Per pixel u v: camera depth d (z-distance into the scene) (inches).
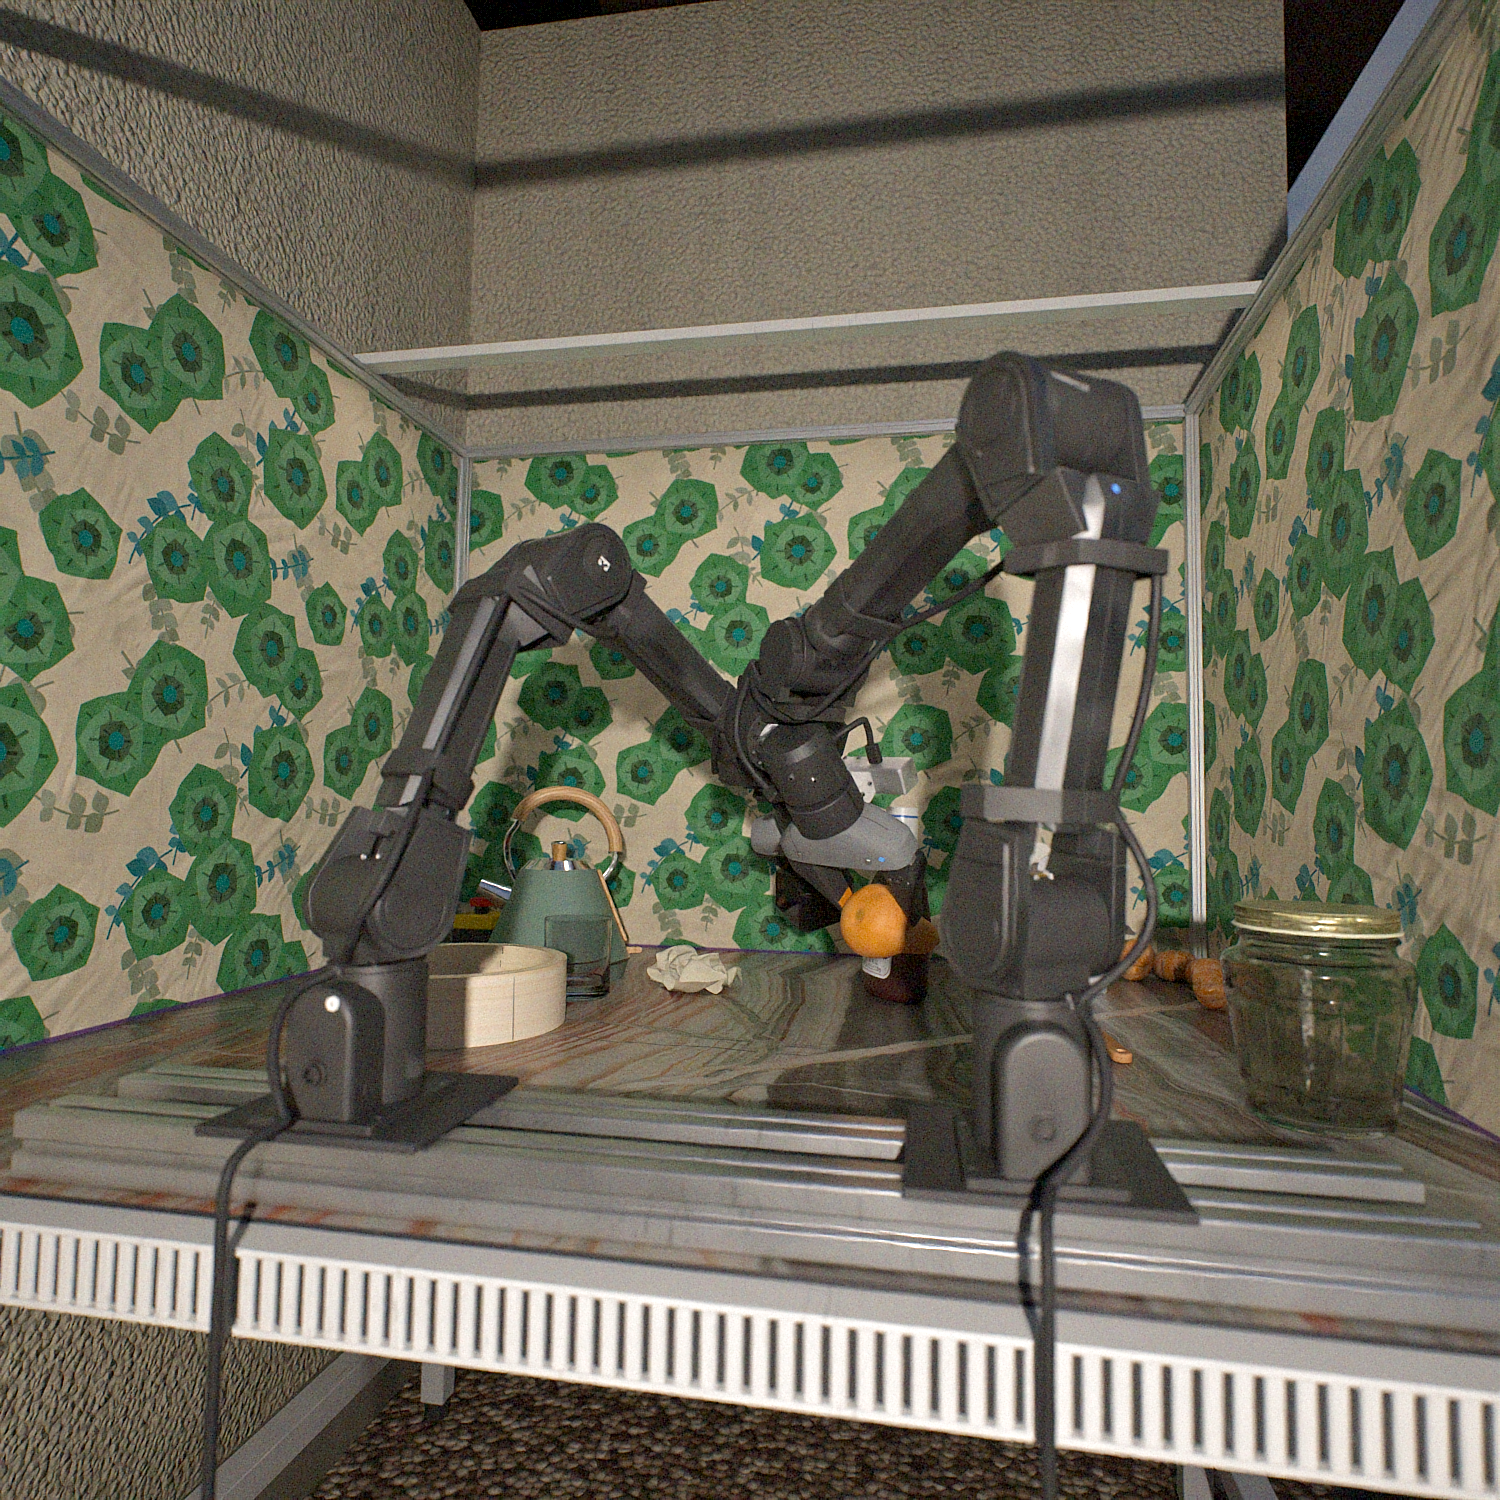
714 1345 17.80
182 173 44.54
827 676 29.06
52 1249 20.58
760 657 30.25
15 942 34.30
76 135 38.90
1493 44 27.48
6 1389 36.14
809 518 62.19
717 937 61.48
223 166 47.17
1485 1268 16.99
